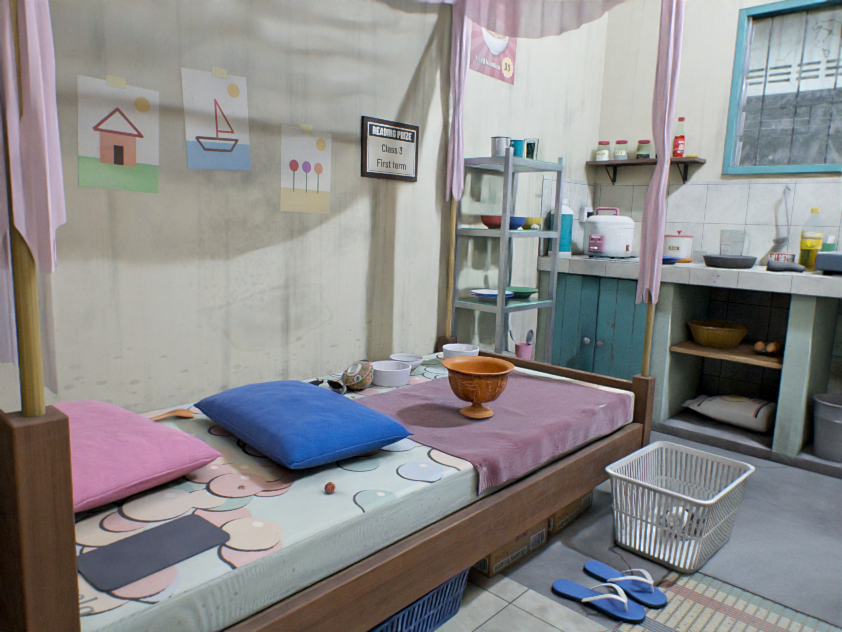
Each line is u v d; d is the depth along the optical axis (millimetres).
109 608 870
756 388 3121
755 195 3039
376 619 1207
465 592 1613
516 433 1638
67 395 1634
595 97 3489
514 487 1560
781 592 1661
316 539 1109
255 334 2038
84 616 851
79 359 1645
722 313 3199
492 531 1479
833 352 2881
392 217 2433
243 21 1865
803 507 2180
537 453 1620
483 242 2892
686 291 2948
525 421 1752
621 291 2971
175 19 1715
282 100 1999
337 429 1377
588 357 3122
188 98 1770
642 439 2108
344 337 2329
